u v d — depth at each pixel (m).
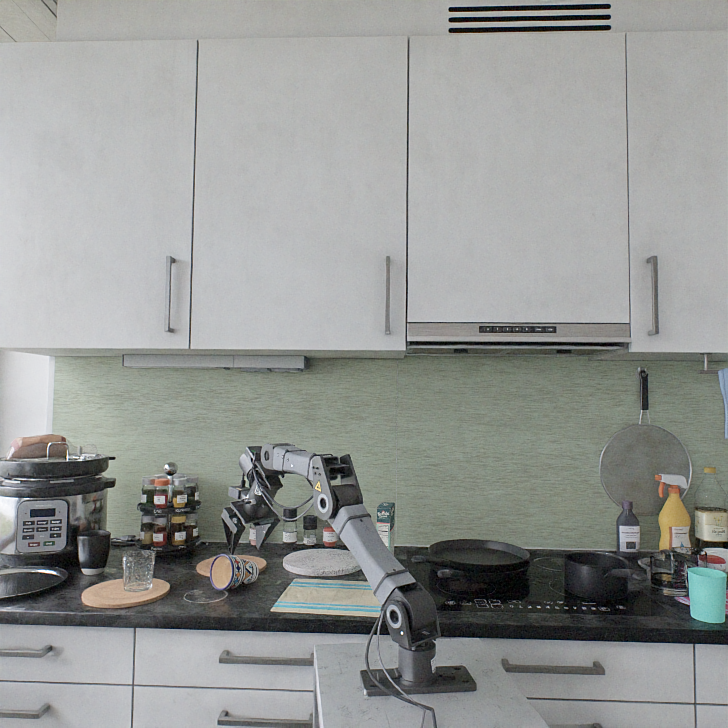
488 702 0.939
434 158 1.631
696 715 1.231
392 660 1.087
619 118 1.615
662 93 1.612
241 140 1.657
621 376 1.898
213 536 1.926
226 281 1.636
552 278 1.598
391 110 1.643
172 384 1.962
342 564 1.619
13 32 1.946
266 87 1.663
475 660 1.091
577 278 1.595
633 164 1.604
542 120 1.624
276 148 1.651
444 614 1.292
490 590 1.459
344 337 1.612
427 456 1.911
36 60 1.697
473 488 1.898
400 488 1.909
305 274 1.627
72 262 1.658
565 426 1.897
